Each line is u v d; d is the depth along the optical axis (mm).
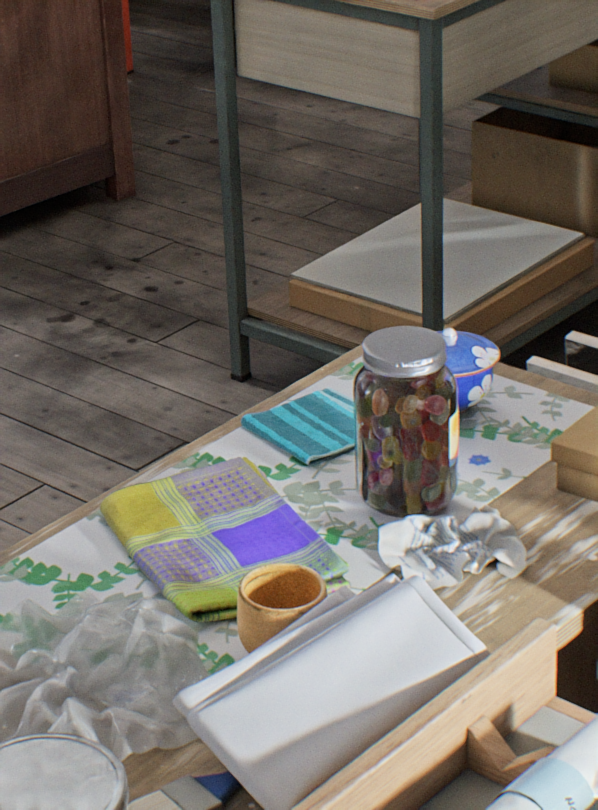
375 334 1972
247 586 1783
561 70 4297
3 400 4230
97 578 1932
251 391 4188
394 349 1941
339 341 4025
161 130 5600
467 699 1614
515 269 4090
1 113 4861
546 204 4419
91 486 3887
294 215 5000
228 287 4148
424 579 1886
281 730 1628
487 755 1620
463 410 2169
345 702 1645
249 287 4645
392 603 1697
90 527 2015
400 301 3995
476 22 3690
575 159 4324
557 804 1489
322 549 1912
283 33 3834
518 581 1878
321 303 4098
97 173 5095
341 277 4115
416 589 1707
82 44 4953
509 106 4326
